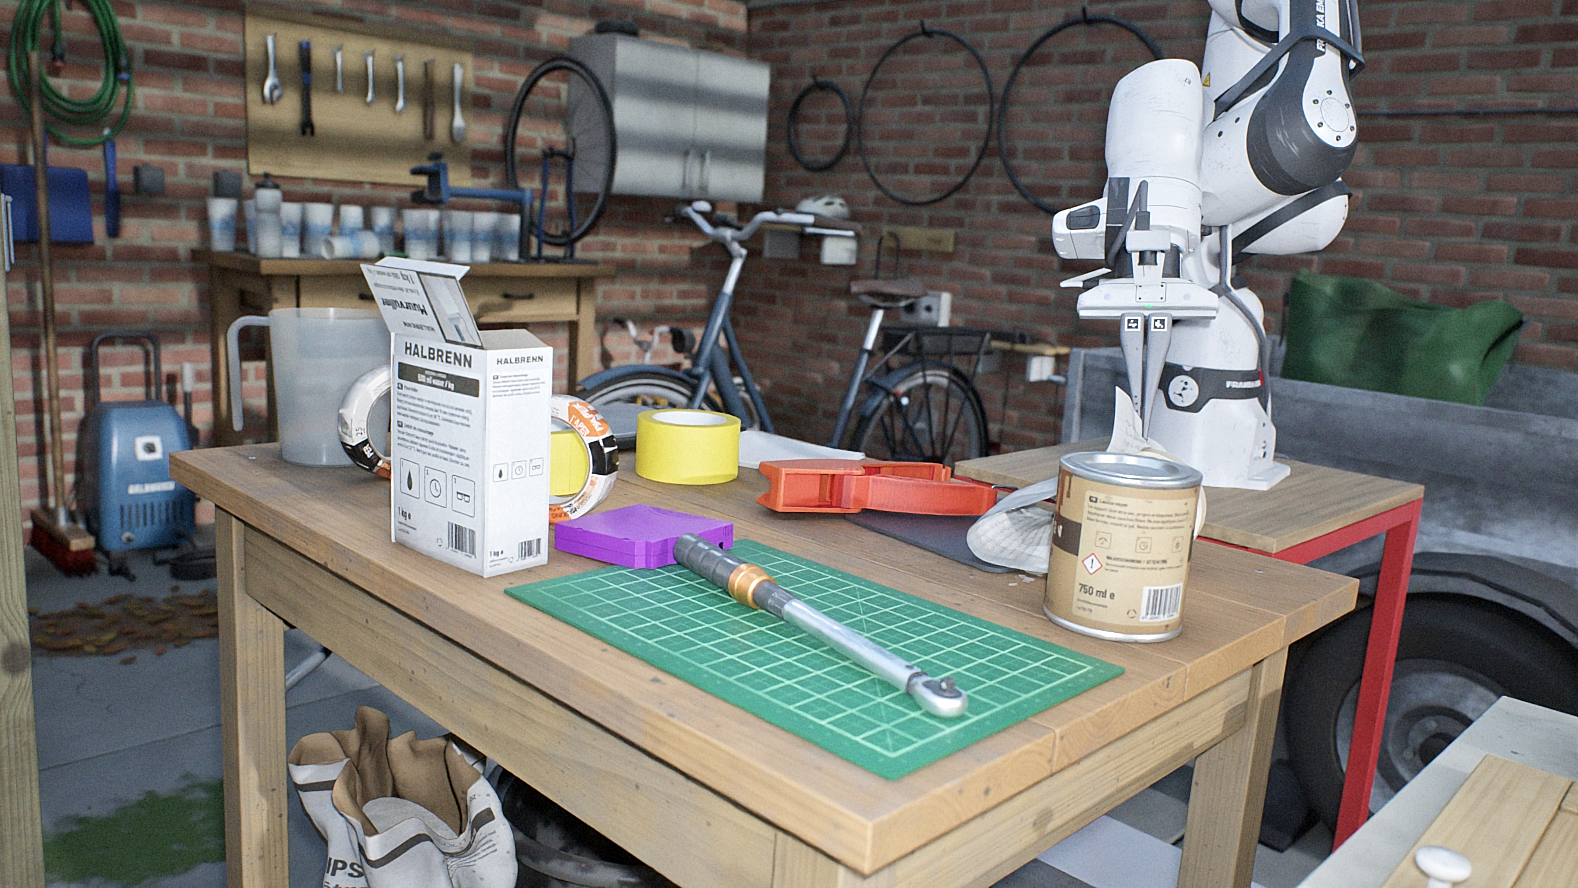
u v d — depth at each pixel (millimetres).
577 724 785
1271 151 1011
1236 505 1309
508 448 860
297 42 3771
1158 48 3796
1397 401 2175
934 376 3587
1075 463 835
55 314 3441
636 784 744
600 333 4873
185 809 2094
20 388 3411
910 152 4586
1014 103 4243
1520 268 3178
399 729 2464
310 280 3453
